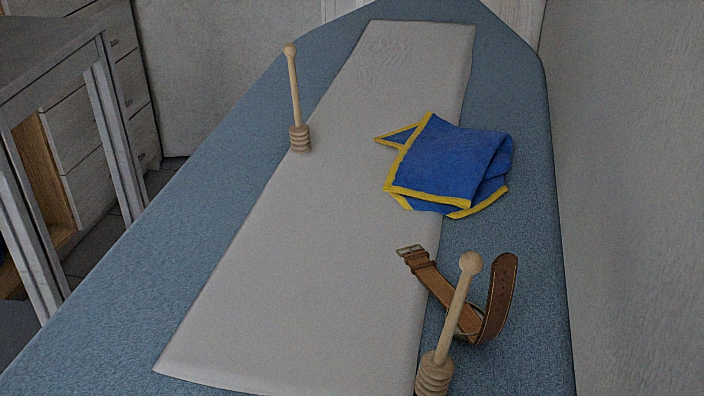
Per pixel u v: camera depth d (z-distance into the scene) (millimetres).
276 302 424
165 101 2151
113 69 1010
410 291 431
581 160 589
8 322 1262
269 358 382
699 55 304
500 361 382
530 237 486
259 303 423
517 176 561
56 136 1626
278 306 420
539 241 481
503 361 382
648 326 330
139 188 1143
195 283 443
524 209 517
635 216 381
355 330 401
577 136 629
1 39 895
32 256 839
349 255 465
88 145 1766
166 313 418
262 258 464
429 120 622
